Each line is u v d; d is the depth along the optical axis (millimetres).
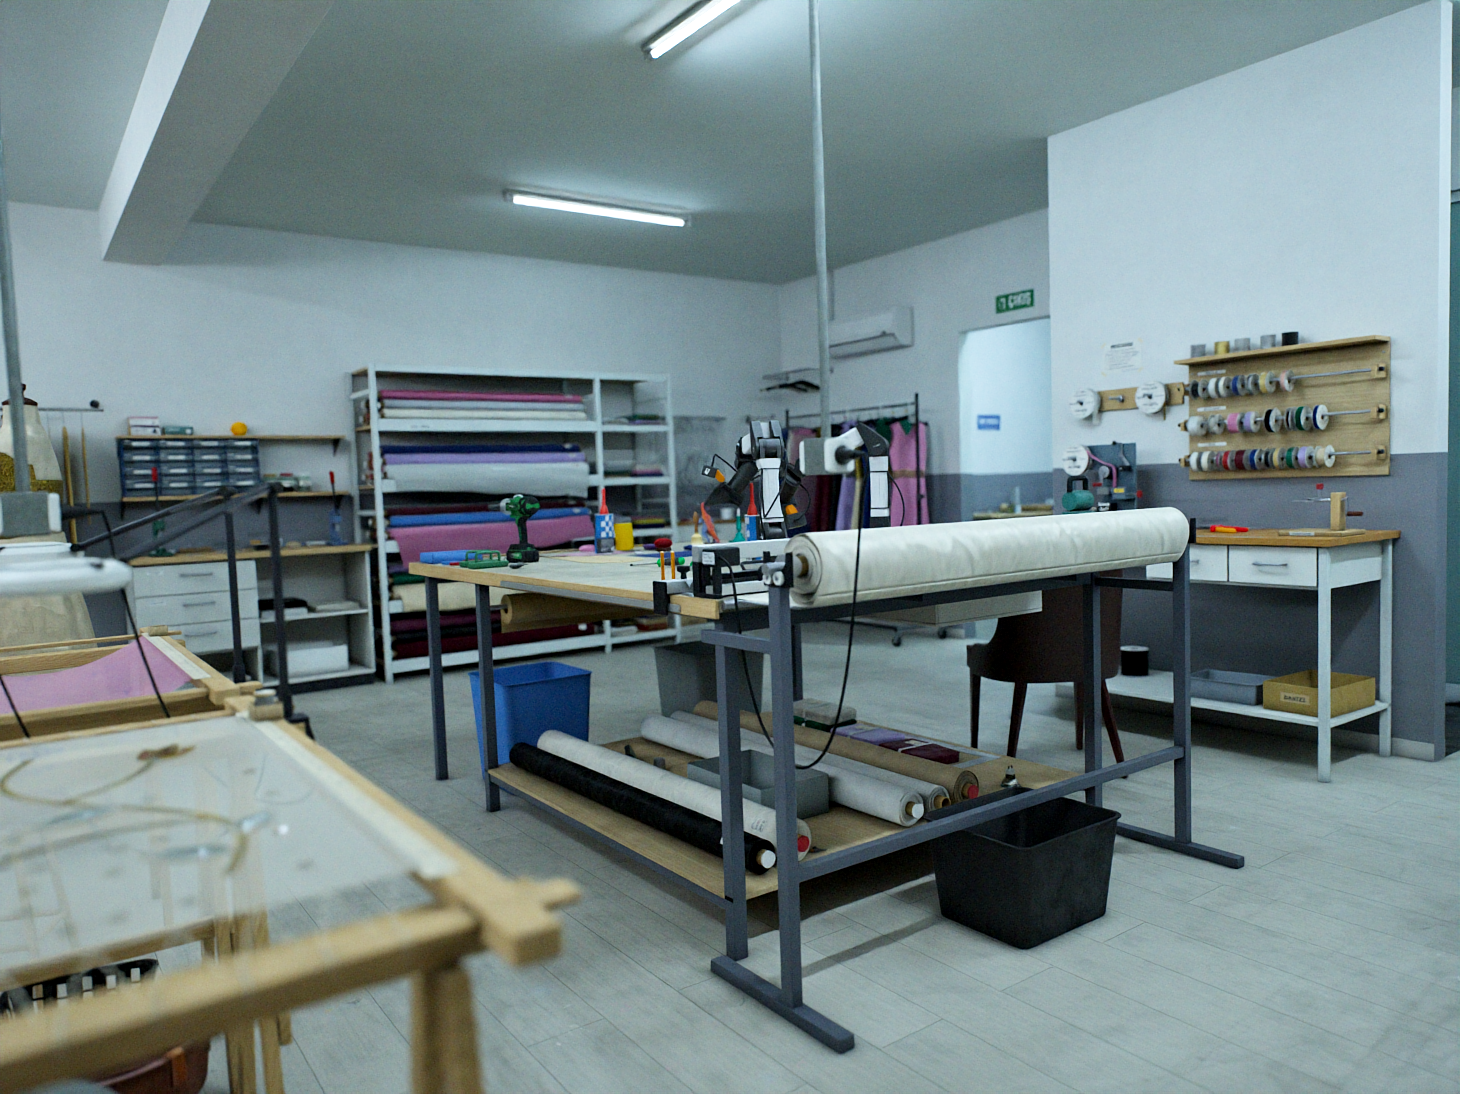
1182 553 2993
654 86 4374
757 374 8732
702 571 2453
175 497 6025
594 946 2626
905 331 7558
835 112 4757
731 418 8589
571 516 7196
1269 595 4453
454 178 5546
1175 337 4726
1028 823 2928
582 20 3737
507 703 3908
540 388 7571
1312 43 4164
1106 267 4991
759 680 4609
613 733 4916
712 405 8472
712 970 2462
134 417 5930
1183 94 4618
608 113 4669
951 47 4084
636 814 3056
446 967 930
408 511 6629
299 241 6566
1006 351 10594
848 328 7887
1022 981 2366
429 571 3980
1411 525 3988
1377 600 4104
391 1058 2135
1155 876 2951
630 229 6767
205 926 2102
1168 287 4738
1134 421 4924
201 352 6259
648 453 8129
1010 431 10671
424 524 6627
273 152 5032
